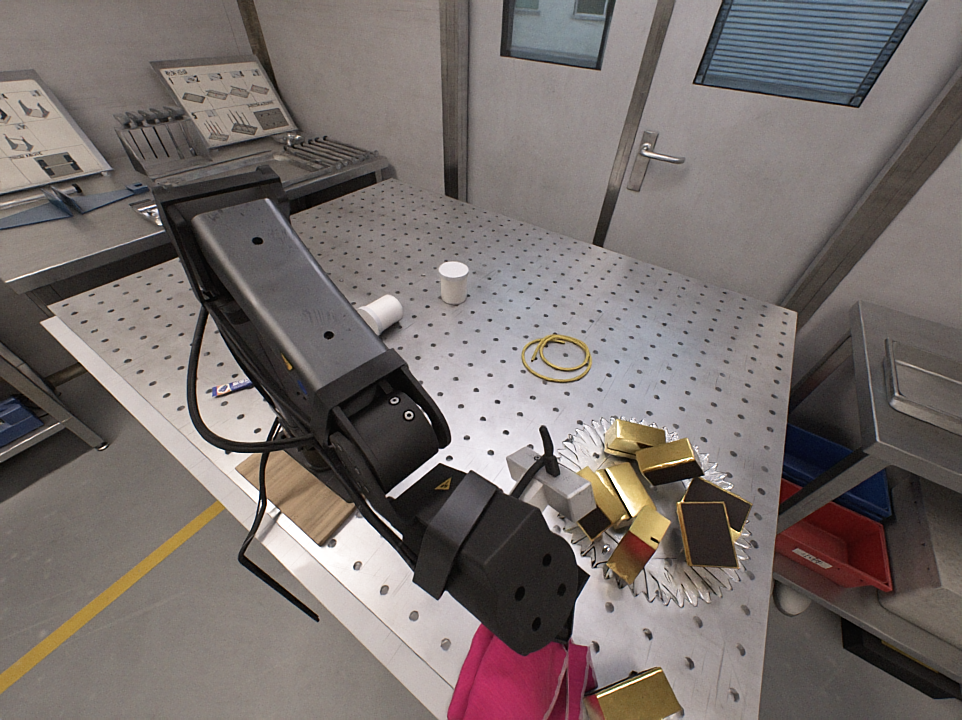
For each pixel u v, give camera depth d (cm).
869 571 102.7
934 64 82.0
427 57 137.6
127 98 150.3
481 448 65.3
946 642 98.0
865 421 75.3
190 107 157.1
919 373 82.6
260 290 25.3
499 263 110.2
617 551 48.7
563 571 21.0
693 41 100.8
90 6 133.3
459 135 148.9
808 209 107.5
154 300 89.7
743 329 93.5
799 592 107.1
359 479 23.9
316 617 78.2
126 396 69.6
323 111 181.2
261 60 181.7
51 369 165.8
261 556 122.2
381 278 101.4
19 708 94.6
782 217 111.8
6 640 103.9
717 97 104.6
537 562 19.8
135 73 149.3
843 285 108.2
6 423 123.3
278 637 107.5
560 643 34.0
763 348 88.6
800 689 105.2
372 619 47.1
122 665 101.4
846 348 107.0
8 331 150.0
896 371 76.5
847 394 124.1
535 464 31.2
